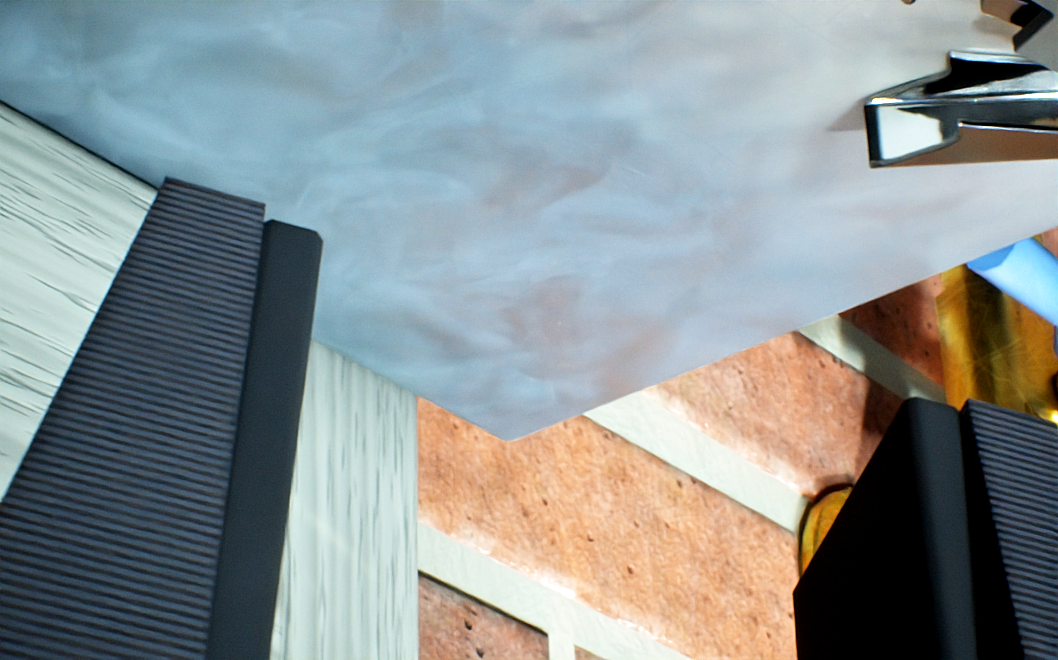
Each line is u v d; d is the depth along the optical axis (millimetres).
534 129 412
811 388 743
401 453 482
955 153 395
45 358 389
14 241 392
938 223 439
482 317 462
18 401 381
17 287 389
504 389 485
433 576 583
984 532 82
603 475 647
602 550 636
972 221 438
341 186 425
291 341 78
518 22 388
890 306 802
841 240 443
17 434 379
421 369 478
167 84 399
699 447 689
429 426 598
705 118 410
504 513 609
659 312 462
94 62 394
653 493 662
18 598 65
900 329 802
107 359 73
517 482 617
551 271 449
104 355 73
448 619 576
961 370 653
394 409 485
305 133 411
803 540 708
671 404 683
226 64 395
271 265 80
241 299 77
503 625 591
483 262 446
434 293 455
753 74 400
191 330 75
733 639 669
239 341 76
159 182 423
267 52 393
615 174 424
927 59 398
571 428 643
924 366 807
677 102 406
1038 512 82
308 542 454
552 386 485
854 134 415
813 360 750
